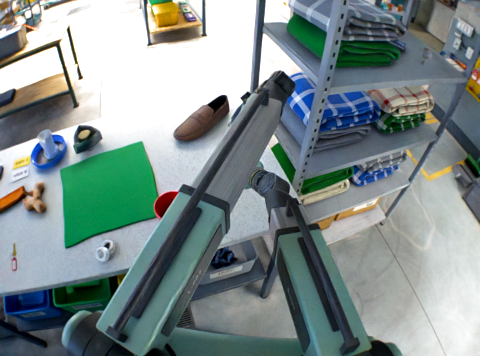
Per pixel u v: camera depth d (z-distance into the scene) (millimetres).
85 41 3807
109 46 3619
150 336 344
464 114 2450
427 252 1806
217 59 3314
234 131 526
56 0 5504
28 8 4202
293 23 966
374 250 1829
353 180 1545
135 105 2714
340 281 451
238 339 505
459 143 2618
